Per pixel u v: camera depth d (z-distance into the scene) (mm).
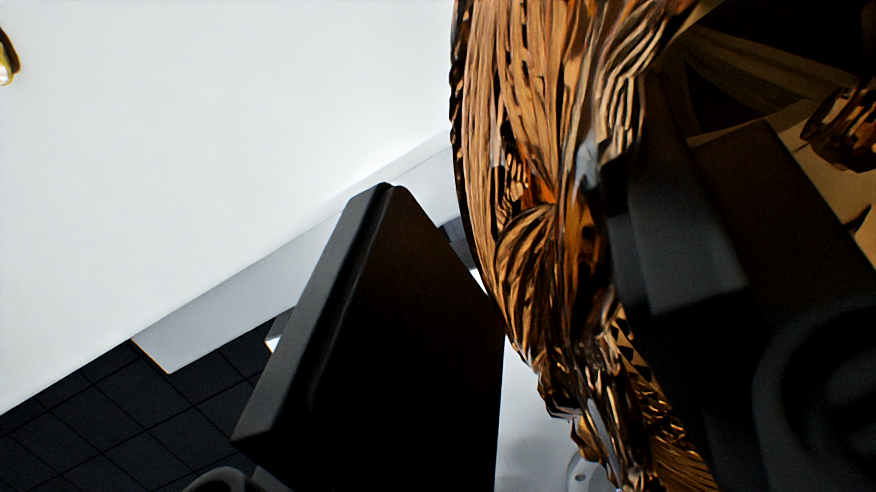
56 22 219
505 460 430
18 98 234
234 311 304
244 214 257
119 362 1447
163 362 325
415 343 61
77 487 1710
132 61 225
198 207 256
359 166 243
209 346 317
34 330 297
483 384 71
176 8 214
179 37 219
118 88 230
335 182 247
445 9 210
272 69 224
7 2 216
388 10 211
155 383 1477
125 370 1460
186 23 217
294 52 220
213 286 283
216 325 309
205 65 224
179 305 289
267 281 293
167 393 1493
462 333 71
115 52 223
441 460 57
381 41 217
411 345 60
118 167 248
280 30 216
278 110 232
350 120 233
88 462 1649
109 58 225
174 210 257
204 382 1466
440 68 221
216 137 239
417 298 65
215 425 1544
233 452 1594
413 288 65
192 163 245
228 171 247
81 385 1495
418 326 63
